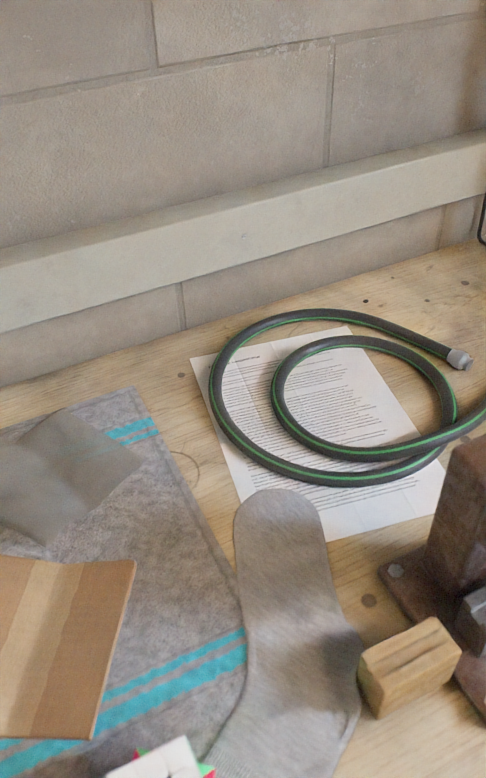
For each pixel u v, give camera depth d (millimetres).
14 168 651
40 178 669
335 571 602
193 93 686
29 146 645
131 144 689
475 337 841
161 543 624
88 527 639
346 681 522
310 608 574
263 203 757
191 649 548
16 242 698
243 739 493
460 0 758
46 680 522
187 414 754
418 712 511
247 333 835
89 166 684
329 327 864
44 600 578
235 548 620
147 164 710
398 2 726
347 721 503
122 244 709
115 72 639
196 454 709
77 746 495
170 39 643
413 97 811
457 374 791
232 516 649
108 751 492
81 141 665
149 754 437
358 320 856
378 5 717
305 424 736
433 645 499
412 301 901
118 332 826
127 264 726
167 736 498
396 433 723
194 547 620
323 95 754
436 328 857
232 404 763
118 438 724
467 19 778
